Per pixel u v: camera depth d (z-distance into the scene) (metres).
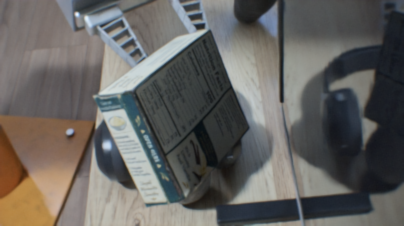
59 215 1.323
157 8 0.948
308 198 0.503
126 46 0.465
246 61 0.839
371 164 0.257
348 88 0.289
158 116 0.377
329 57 0.333
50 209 1.321
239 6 0.856
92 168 0.759
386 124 0.225
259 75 0.816
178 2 0.479
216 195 0.684
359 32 0.254
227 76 0.454
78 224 1.301
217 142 0.426
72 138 1.465
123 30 0.461
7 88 1.638
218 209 0.656
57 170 1.398
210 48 0.439
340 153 0.329
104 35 0.458
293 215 0.642
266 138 0.736
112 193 0.701
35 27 1.821
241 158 0.718
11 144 1.363
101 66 1.662
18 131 1.500
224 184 0.694
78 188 1.370
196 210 0.672
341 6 0.286
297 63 0.485
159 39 0.892
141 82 0.371
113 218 0.676
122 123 0.378
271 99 0.782
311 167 0.462
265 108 0.772
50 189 1.361
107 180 0.715
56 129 1.492
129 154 0.389
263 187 0.685
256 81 0.808
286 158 0.711
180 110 0.395
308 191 0.498
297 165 0.566
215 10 0.929
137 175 0.395
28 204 1.337
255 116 0.764
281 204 0.652
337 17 0.299
